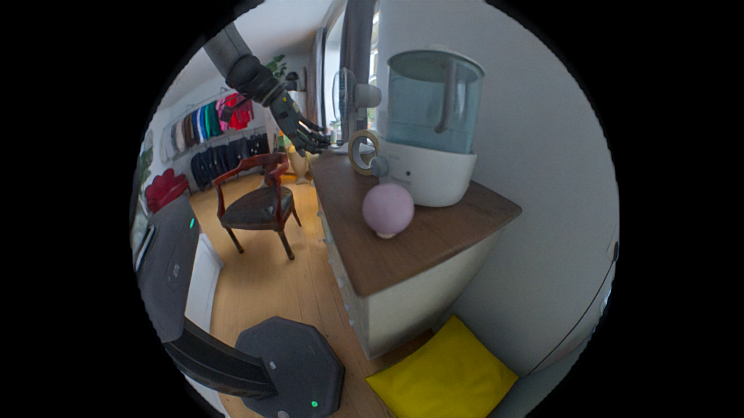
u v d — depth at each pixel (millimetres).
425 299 310
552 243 233
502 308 383
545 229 249
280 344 480
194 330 164
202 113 1483
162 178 1300
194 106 1329
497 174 348
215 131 1900
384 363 631
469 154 203
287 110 259
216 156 2190
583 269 141
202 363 109
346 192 295
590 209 123
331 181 342
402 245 182
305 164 2363
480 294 470
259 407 211
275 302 864
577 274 157
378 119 834
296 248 1289
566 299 178
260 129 2747
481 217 239
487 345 433
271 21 599
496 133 312
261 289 924
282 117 253
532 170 254
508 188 328
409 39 399
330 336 739
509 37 105
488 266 430
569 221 185
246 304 805
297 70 2363
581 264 149
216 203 1962
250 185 2533
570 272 179
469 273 381
